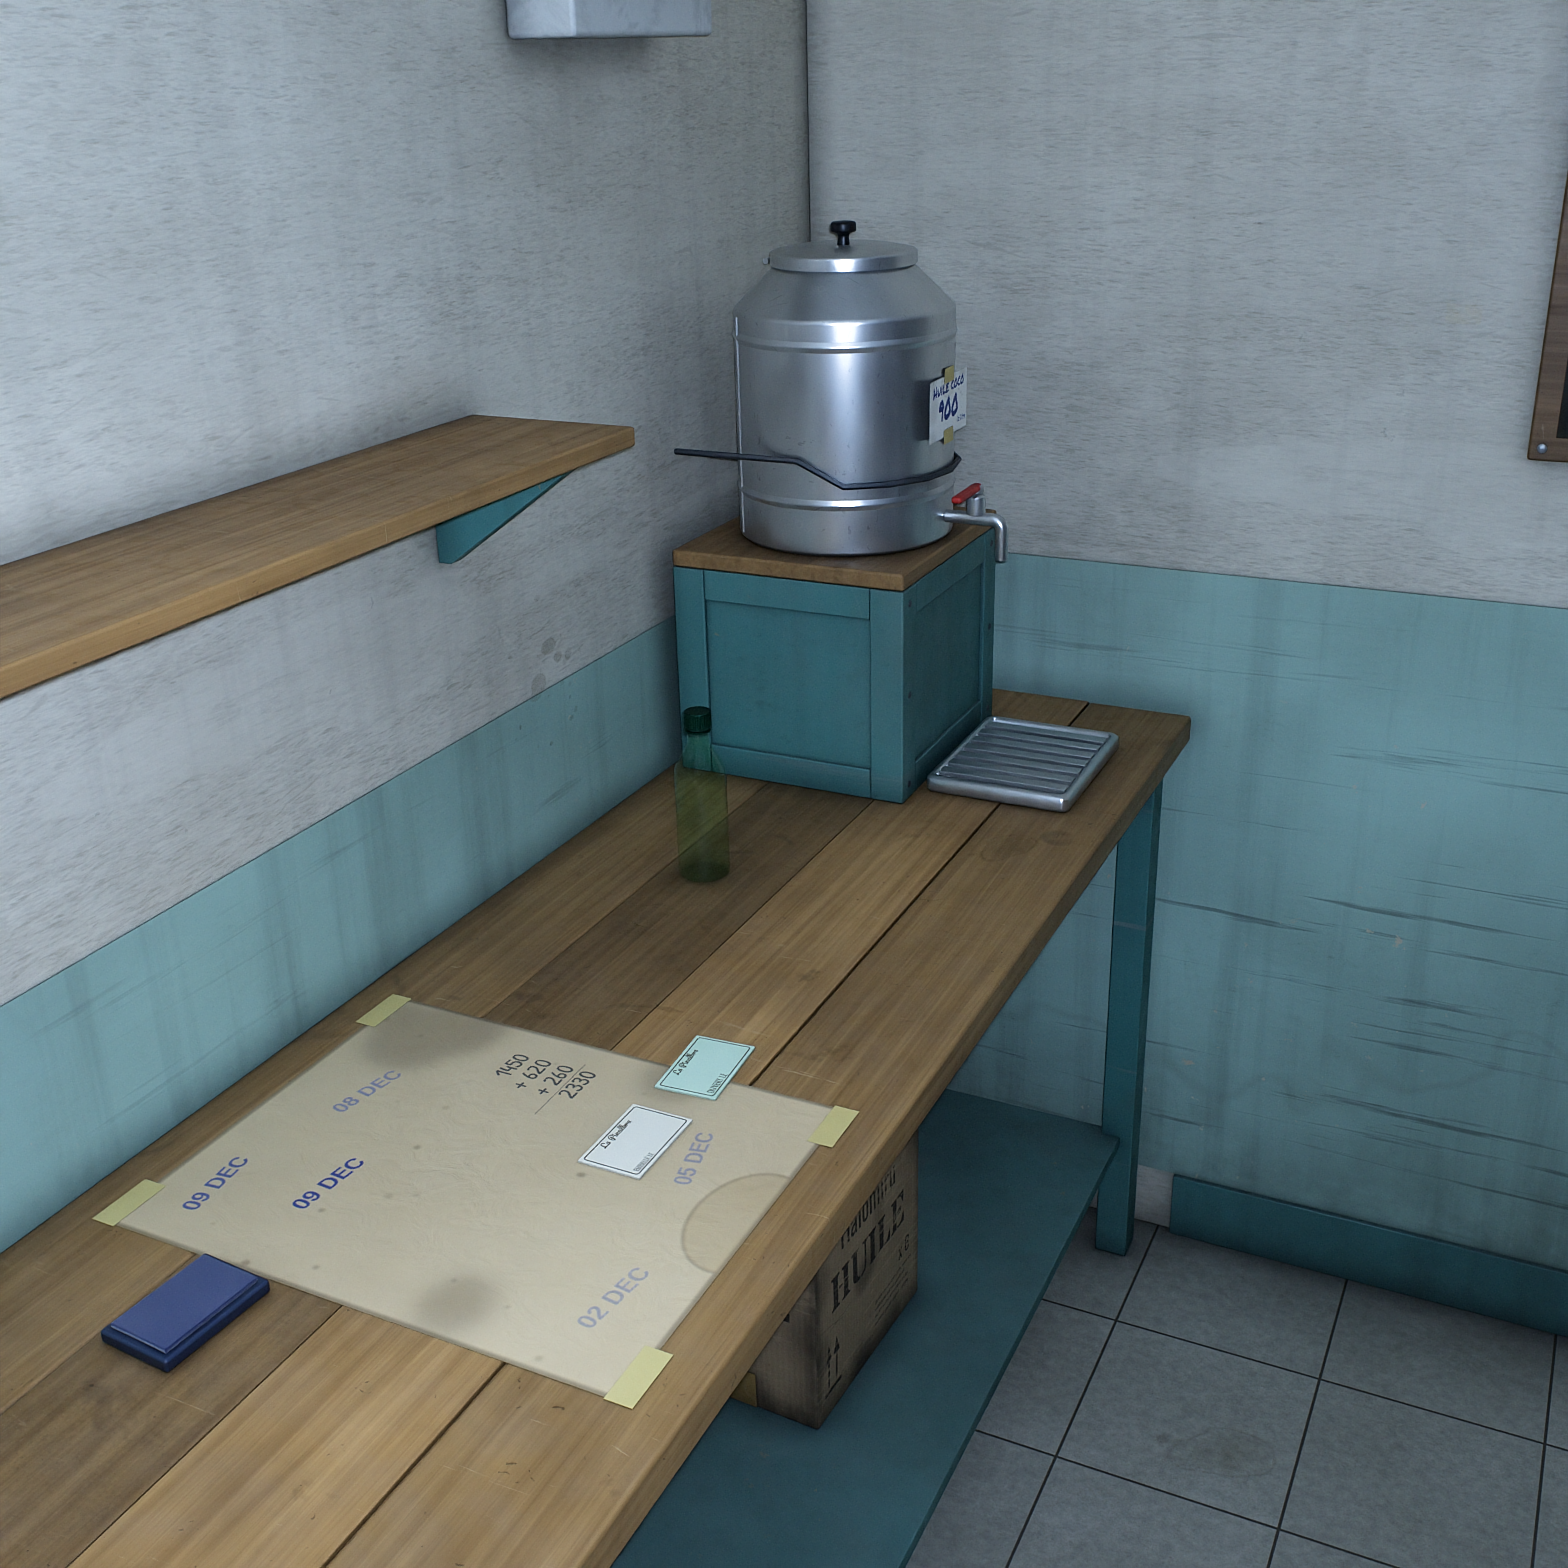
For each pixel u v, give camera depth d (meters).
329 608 1.653
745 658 2.211
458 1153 1.509
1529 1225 2.518
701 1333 1.289
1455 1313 2.600
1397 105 2.079
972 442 2.473
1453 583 2.247
